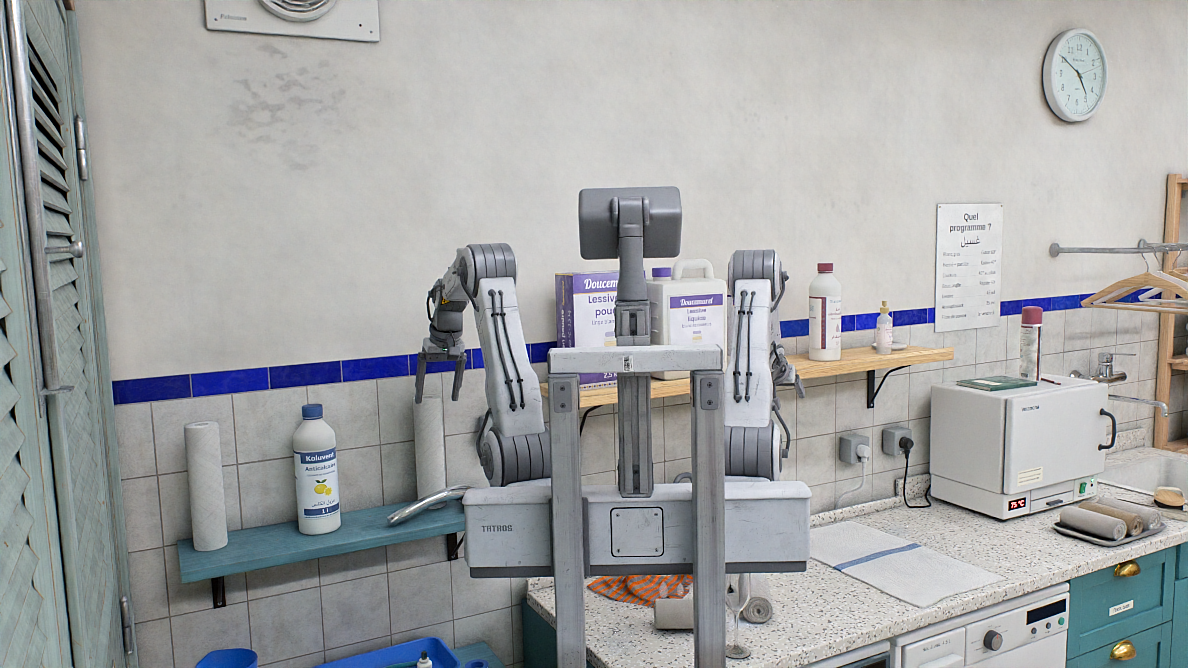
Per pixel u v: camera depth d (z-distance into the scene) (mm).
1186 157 3249
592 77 2094
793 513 1266
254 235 1776
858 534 2410
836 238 2497
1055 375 2747
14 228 685
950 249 2709
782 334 2438
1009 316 2873
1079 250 2855
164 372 1724
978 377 2832
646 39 2151
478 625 2093
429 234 1946
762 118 2335
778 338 1742
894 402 2666
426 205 1936
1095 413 2585
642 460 1249
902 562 2203
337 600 1928
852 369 2276
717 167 2284
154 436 1728
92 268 1464
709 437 1178
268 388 1817
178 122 1693
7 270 679
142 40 1652
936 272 2691
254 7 1724
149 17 1654
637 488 1260
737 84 2288
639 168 2177
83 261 1377
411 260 1932
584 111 2092
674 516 1270
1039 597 2129
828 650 1801
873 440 2642
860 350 2509
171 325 1722
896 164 2577
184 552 1691
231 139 1739
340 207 1850
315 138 1813
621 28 2117
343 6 1802
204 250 1736
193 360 1746
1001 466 2460
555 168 2071
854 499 2628
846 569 2164
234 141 1742
